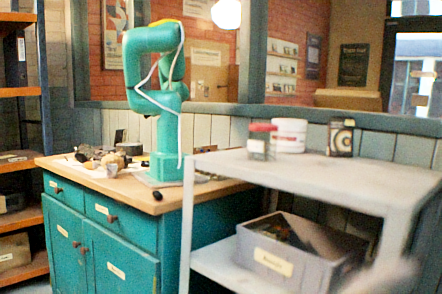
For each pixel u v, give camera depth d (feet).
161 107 3.386
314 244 2.866
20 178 7.546
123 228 3.590
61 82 7.487
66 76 7.521
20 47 5.602
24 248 6.617
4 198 6.225
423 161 2.418
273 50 11.395
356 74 13.178
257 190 3.777
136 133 5.778
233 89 10.357
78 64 7.099
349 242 2.569
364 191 1.748
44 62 5.548
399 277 0.590
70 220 4.615
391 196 1.651
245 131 3.938
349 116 2.856
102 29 7.613
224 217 3.537
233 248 3.191
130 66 3.283
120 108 5.973
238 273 2.742
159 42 3.048
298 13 11.974
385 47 11.862
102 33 7.643
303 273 2.333
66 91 7.611
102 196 3.833
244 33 3.589
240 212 3.688
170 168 3.457
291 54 12.058
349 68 13.359
